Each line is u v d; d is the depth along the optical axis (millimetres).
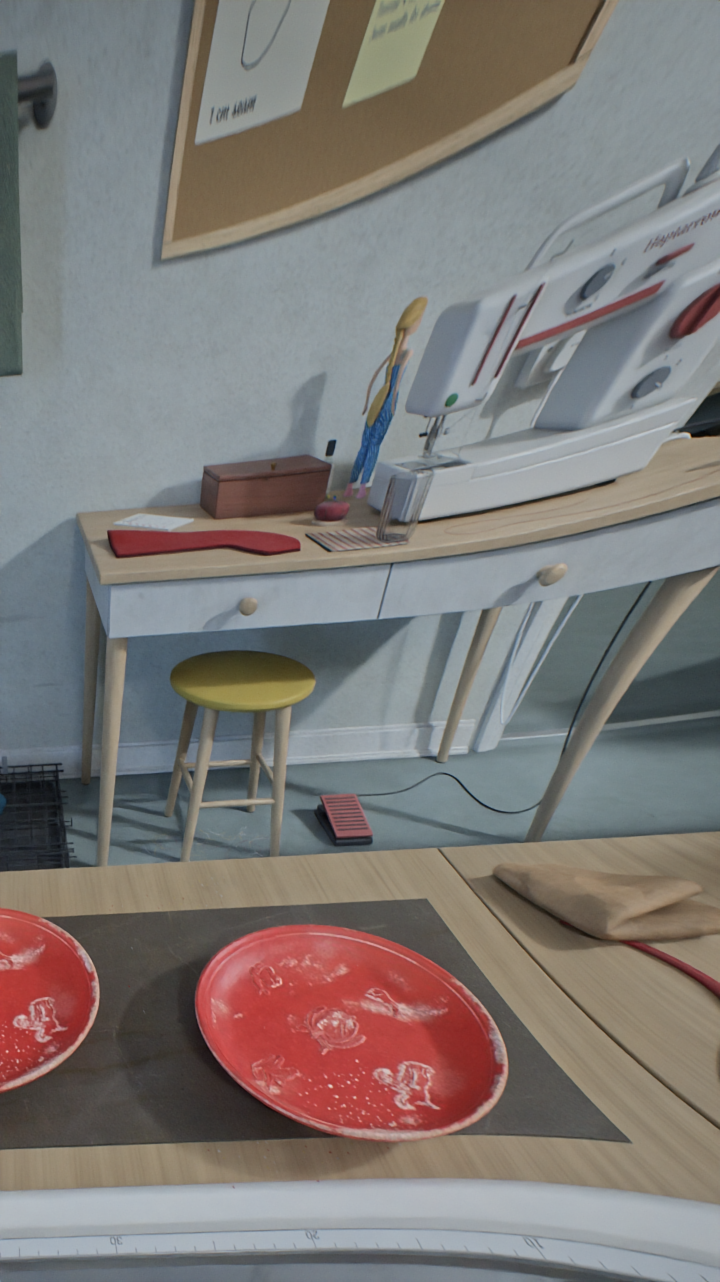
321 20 1495
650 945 558
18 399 1722
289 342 1676
